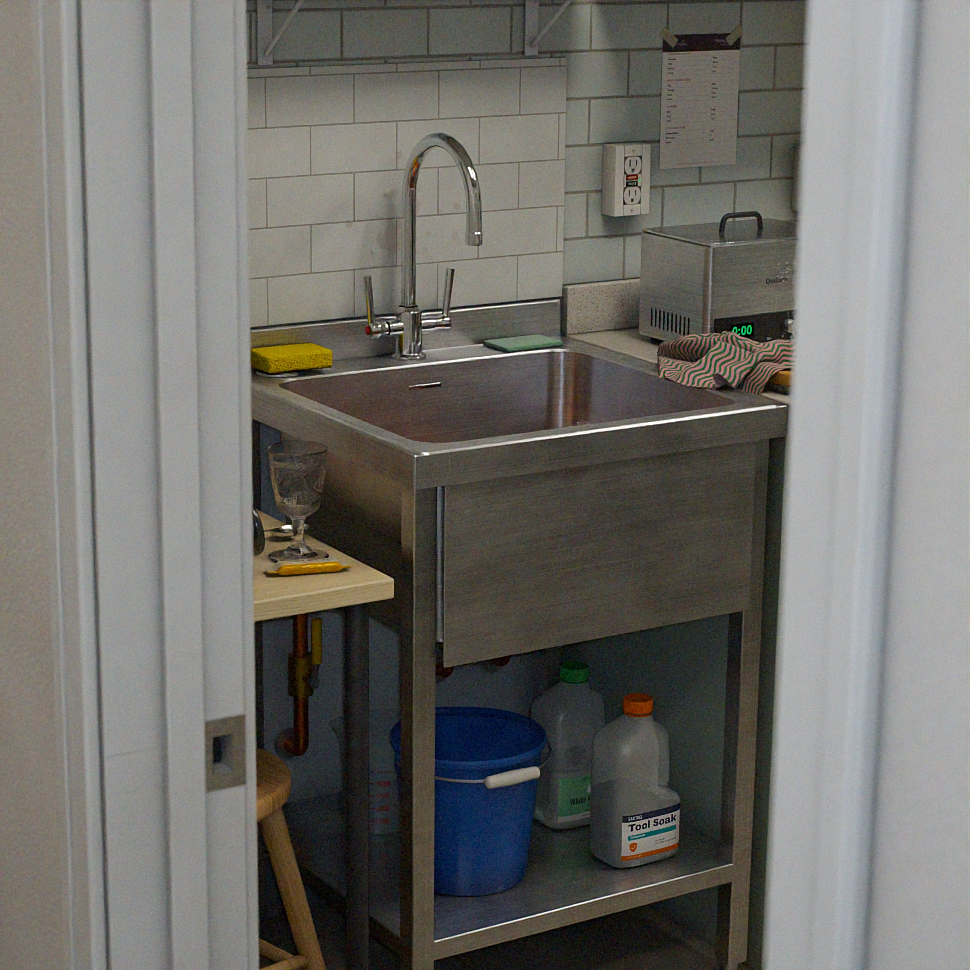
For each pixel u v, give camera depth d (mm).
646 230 3774
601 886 3466
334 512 3367
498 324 3791
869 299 975
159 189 1733
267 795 3137
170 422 1780
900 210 968
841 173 984
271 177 3529
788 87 4020
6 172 1851
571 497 3218
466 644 3178
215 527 1832
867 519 998
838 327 998
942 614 985
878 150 959
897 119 956
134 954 1878
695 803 3724
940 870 1006
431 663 3174
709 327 3668
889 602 1013
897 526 1003
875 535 1000
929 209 962
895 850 1030
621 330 3910
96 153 1712
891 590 1011
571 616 3263
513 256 3790
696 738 3700
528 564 3204
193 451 1795
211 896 1904
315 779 3814
